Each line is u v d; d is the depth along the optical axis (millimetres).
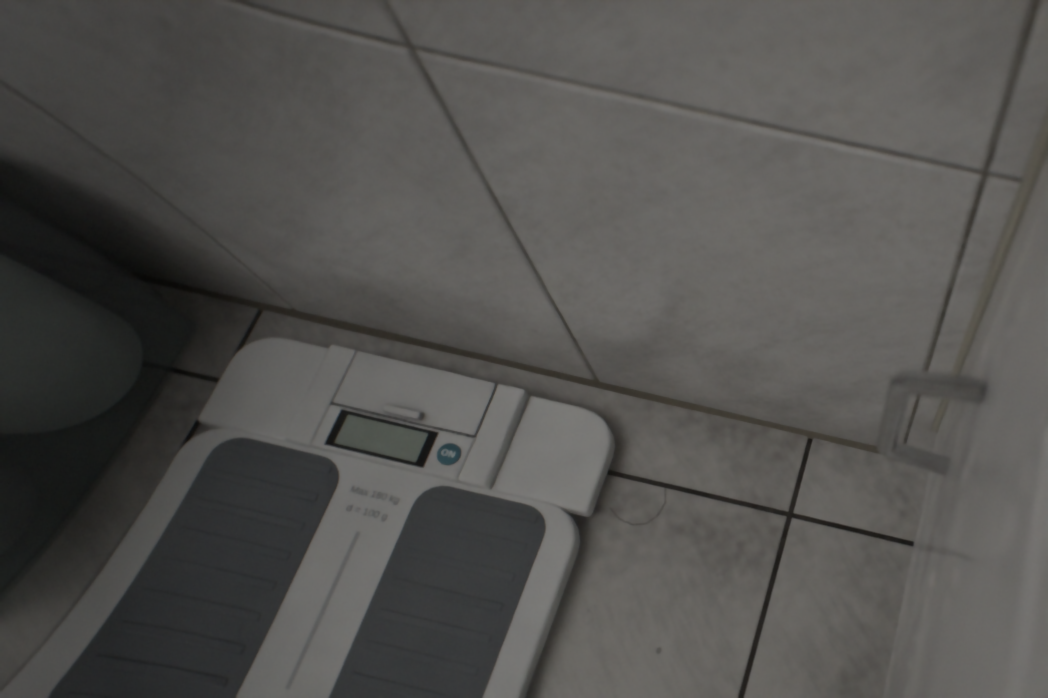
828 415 619
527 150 406
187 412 646
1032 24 280
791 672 596
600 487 625
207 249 604
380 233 520
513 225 474
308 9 353
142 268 668
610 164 401
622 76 344
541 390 664
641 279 496
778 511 637
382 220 504
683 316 527
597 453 624
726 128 358
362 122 416
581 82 355
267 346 643
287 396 630
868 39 299
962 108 318
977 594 225
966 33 287
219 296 679
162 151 492
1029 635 160
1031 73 296
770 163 372
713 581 616
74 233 636
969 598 238
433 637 572
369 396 623
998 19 279
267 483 604
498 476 615
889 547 630
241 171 490
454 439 614
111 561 584
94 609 573
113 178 539
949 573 302
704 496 639
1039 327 226
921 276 425
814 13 294
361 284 598
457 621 577
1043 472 174
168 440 638
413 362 668
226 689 556
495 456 611
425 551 592
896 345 497
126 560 584
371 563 589
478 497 607
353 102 403
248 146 463
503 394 628
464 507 605
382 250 541
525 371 669
